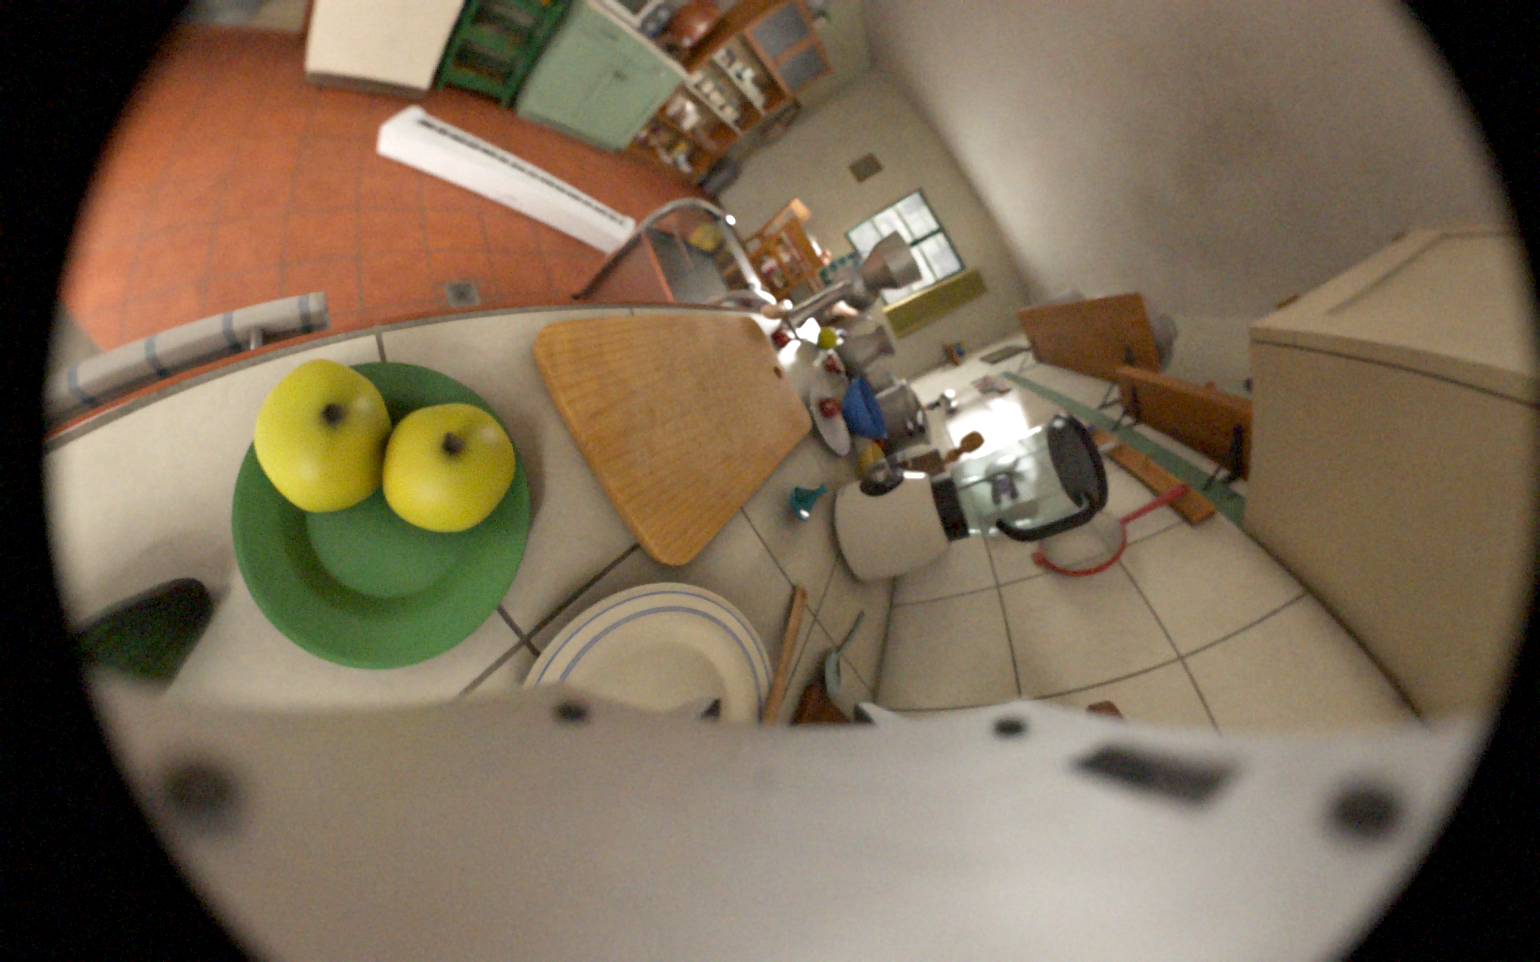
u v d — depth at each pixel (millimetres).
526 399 145
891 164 2249
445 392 94
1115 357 619
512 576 99
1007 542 472
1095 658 212
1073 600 295
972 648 333
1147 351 468
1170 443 369
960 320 2633
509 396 135
